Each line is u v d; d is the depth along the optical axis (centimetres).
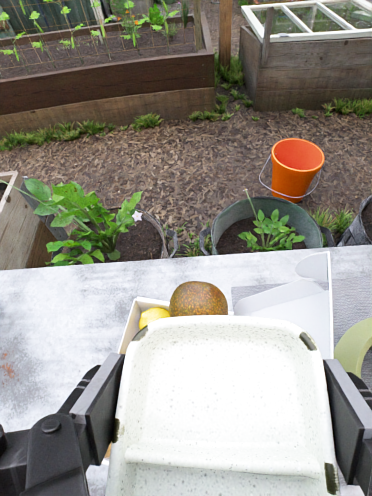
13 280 51.4
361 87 183.3
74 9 308.1
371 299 44.0
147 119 195.5
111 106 189.6
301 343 10.0
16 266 89.3
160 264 51.0
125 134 196.7
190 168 171.3
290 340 10.6
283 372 11.0
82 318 46.5
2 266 82.3
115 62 166.5
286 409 10.3
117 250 96.7
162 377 11.4
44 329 45.8
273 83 181.8
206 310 31.3
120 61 166.6
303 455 9.0
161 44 188.6
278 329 10.3
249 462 8.7
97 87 176.8
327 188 155.9
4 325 46.6
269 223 92.8
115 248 97.3
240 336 11.5
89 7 307.3
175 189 162.7
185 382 11.2
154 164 176.4
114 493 8.3
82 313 47.0
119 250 96.6
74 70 166.0
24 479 6.5
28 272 52.1
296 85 182.9
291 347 10.9
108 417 9.0
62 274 51.3
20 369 42.4
